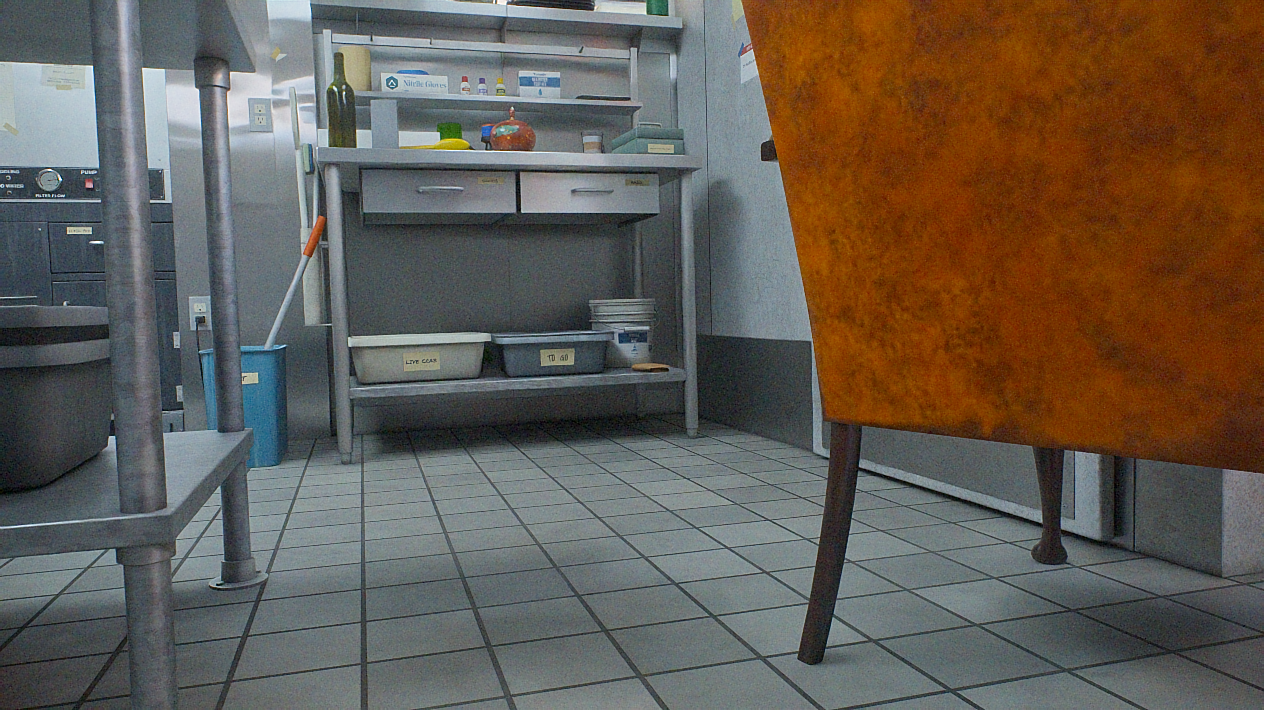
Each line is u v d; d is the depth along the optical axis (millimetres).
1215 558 1332
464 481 2249
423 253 3231
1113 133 746
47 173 2984
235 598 1364
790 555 1510
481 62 3260
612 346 3069
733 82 2943
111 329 833
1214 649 1065
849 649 1097
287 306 2696
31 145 2974
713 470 2302
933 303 925
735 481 2152
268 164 3032
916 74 883
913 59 882
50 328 963
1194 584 1302
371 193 2582
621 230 3440
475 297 3292
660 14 3285
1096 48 742
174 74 2938
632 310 3057
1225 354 712
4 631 1247
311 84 3060
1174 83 701
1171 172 716
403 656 1115
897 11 885
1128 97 730
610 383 2768
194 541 1721
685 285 2820
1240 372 706
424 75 2996
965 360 908
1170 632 1122
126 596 848
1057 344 824
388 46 3164
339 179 2512
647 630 1180
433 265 3243
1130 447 791
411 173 2611
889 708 936
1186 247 718
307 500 2073
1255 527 1340
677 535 1663
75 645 1185
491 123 3280
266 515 1928
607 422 3320
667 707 953
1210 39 674
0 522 818
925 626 1166
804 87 1004
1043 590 1295
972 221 868
